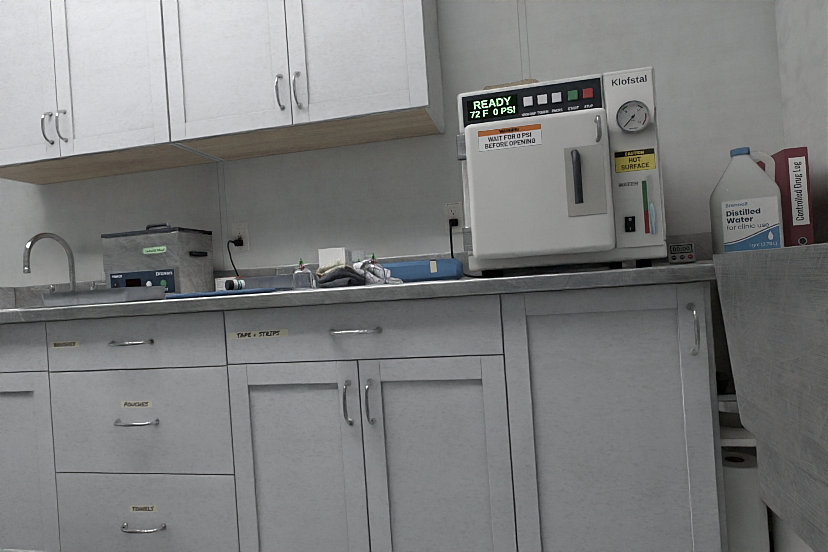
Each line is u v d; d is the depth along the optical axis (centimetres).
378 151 199.3
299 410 143.5
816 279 58.4
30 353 161.4
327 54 169.7
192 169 216.3
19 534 164.1
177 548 151.2
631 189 126.1
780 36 168.0
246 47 175.8
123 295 156.8
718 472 122.5
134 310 149.3
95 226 226.6
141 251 187.1
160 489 152.2
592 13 182.3
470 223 134.7
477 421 133.2
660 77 177.9
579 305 126.8
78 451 158.1
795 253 62.2
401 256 196.0
